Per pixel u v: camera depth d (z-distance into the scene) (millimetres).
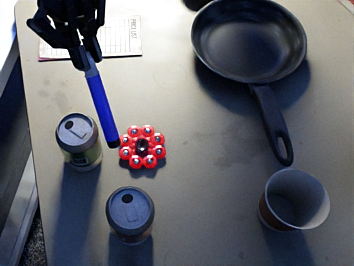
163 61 751
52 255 599
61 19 493
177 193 620
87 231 610
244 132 655
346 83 673
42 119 724
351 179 592
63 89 751
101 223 613
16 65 1407
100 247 595
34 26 474
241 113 674
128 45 778
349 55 700
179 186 625
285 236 565
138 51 767
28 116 732
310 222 517
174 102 703
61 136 579
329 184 593
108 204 522
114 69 758
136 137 668
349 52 703
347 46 710
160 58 756
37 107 739
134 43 778
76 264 587
